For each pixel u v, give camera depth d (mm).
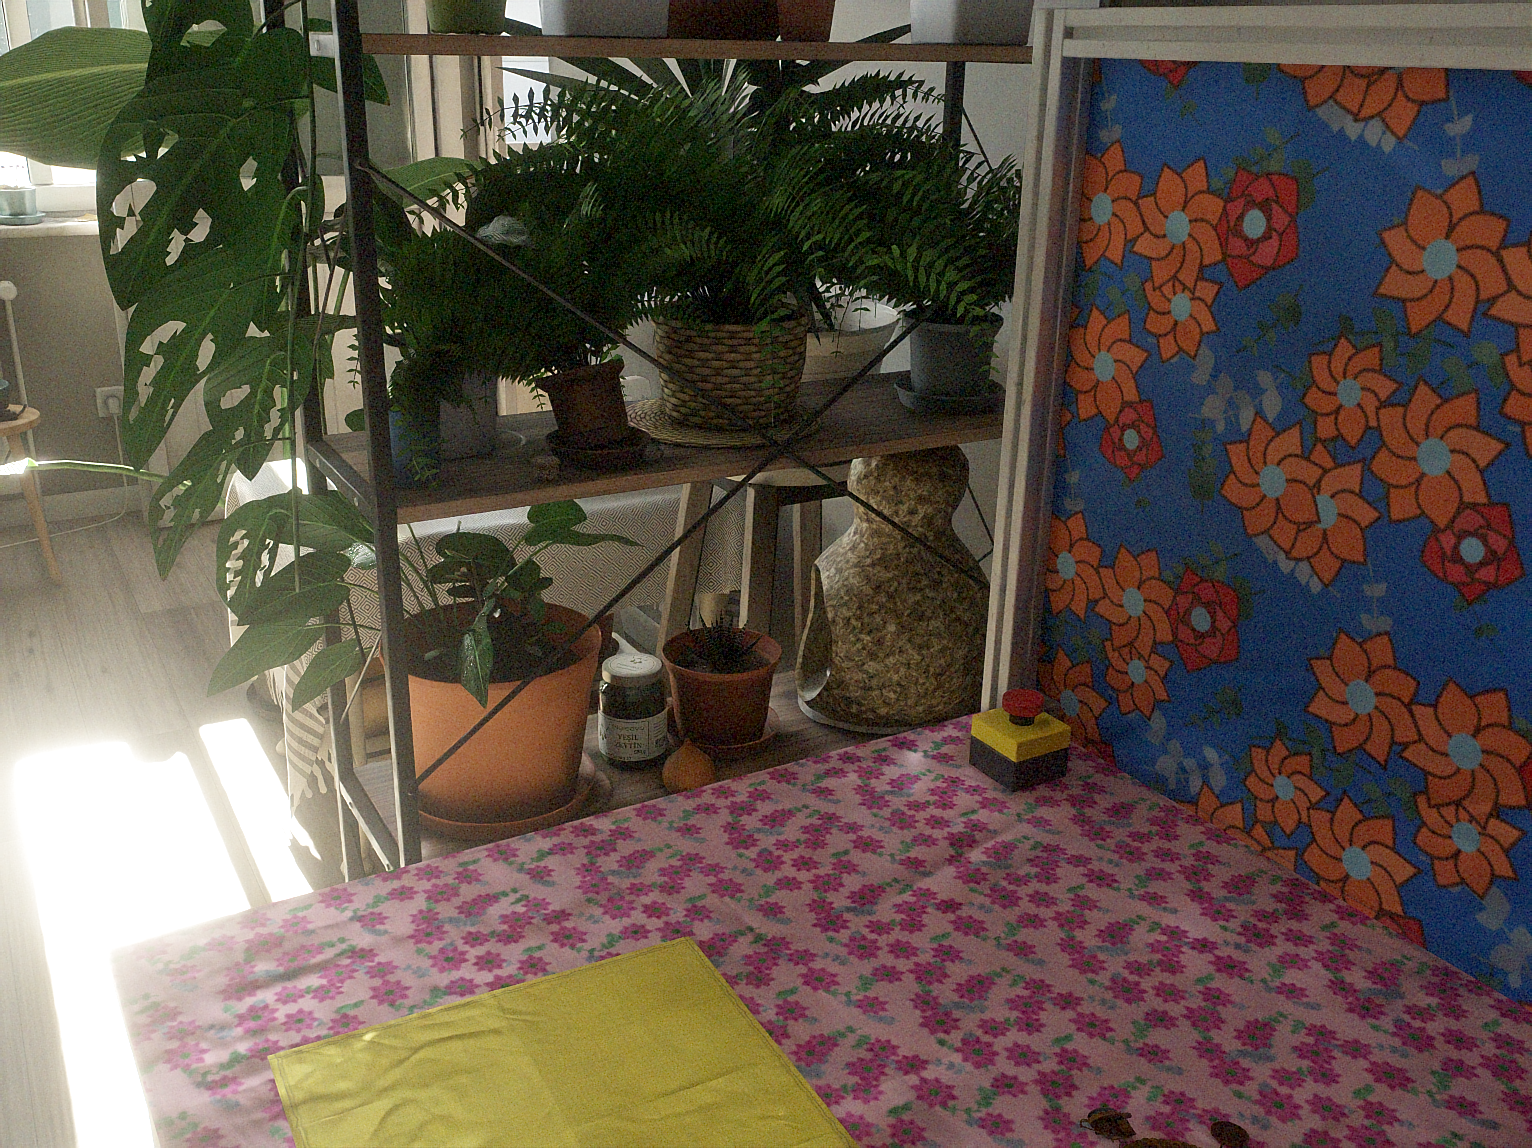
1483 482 1025
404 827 1535
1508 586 1021
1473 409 1022
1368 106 1054
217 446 1350
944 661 1867
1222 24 1105
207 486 1378
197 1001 1043
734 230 1656
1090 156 1302
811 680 2037
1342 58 1021
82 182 4100
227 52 1233
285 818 2680
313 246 1599
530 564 1856
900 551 1870
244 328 1377
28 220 3900
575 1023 1027
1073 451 1386
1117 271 1297
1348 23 1013
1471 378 1019
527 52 1342
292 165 1542
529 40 1340
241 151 1288
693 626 3236
